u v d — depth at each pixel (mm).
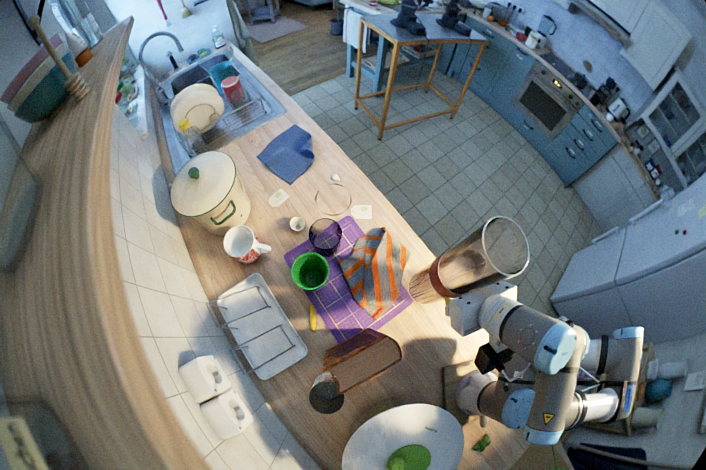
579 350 188
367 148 1926
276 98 897
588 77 1237
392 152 1911
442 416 352
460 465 391
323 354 543
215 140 792
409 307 586
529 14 1363
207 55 1117
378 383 511
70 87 103
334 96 2199
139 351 65
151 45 887
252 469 246
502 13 1488
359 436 345
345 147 1930
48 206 75
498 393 346
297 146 787
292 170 747
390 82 1407
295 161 762
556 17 1125
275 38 2815
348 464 318
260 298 592
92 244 68
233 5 1030
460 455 310
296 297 599
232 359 498
